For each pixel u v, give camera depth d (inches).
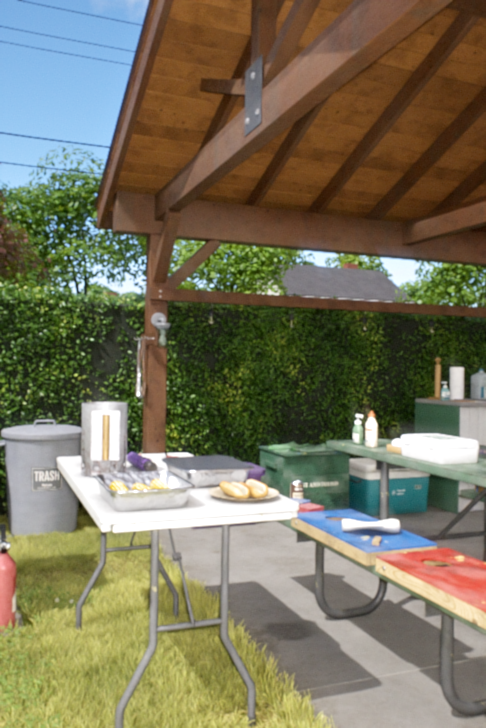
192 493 84.44
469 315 226.78
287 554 158.08
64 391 196.54
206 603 117.99
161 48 146.11
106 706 84.79
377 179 202.92
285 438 223.70
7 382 191.08
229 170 138.19
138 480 85.01
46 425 181.84
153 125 168.85
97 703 84.93
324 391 229.18
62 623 110.10
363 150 182.26
